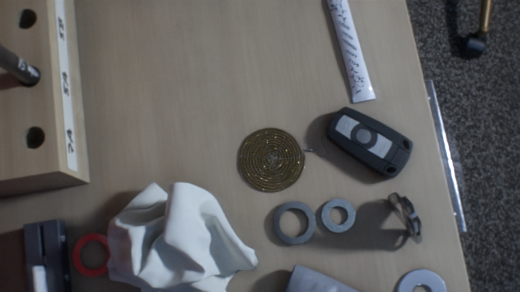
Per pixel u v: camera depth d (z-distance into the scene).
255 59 0.532
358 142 0.500
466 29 1.437
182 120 0.521
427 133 0.514
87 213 0.504
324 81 0.526
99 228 0.501
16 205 0.507
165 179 0.509
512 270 1.308
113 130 0.520
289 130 0.517
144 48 0.536
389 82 0.525
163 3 0.546
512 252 1.317
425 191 0.503
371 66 0.529
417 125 0.516
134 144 0.517
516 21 1.440
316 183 0.506
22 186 0.475
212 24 0.540
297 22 0.539
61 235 0.487
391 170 0.507
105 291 0.489
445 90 1.404
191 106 0.523
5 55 0.399
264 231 0.498
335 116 0.507
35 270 0.459
